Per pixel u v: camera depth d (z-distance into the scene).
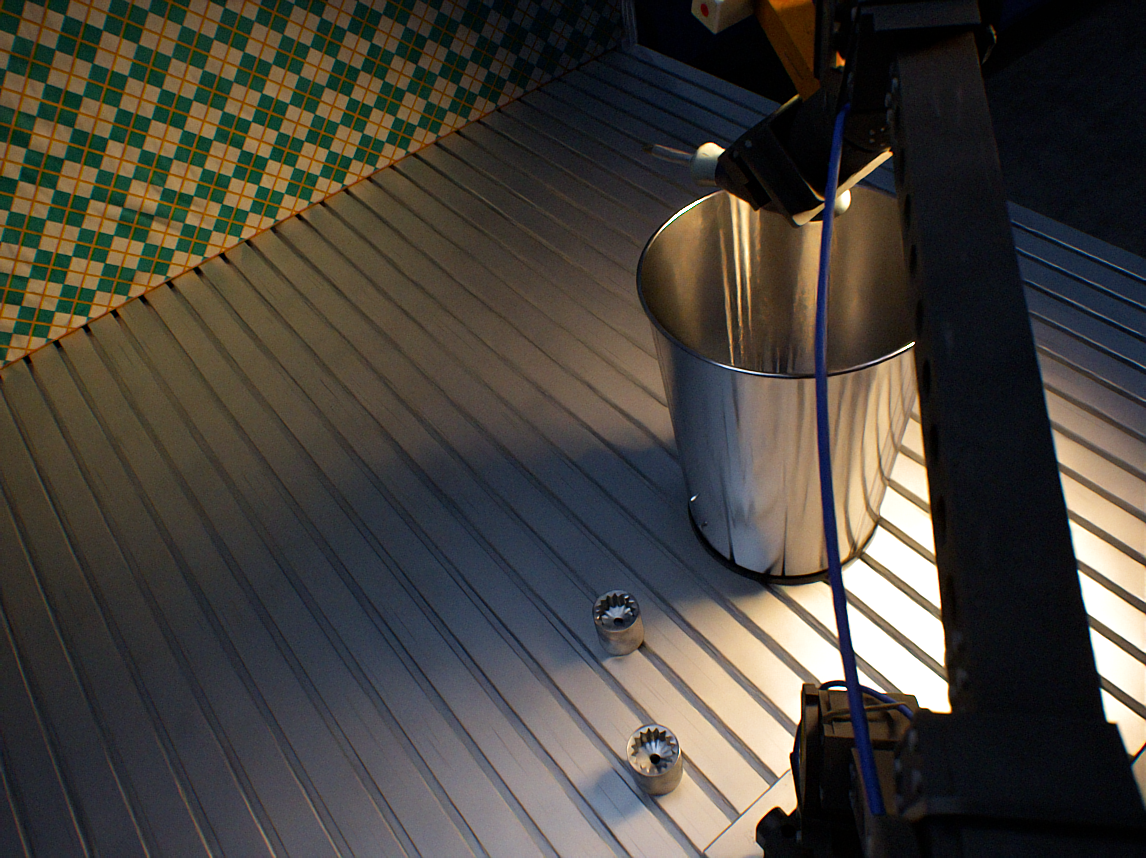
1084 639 0.238
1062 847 0.199
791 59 0.547
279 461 1.065
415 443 1.053
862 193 0.746
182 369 1.206
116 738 0.852
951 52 0.373
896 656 0.796
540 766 0.776
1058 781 0.211
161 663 0.901
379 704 0.850
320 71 1.323
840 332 0.854
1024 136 2.601
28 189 1.164
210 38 1.204
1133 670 0.758
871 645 0.807
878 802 0.267
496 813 0.755
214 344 1.251
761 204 0.596
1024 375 0.285
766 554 0.824
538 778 0.769
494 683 0.835
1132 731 0.725
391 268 1.290
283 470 1.055
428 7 1.375
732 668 0.818
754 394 0.643
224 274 1.341
